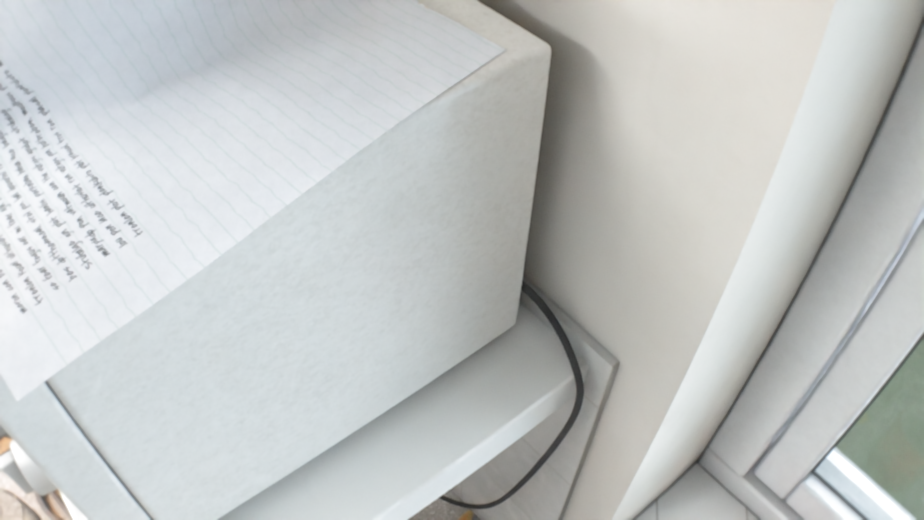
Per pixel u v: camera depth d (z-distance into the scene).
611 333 0.542
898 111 0.448
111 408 0.335
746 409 0.727
